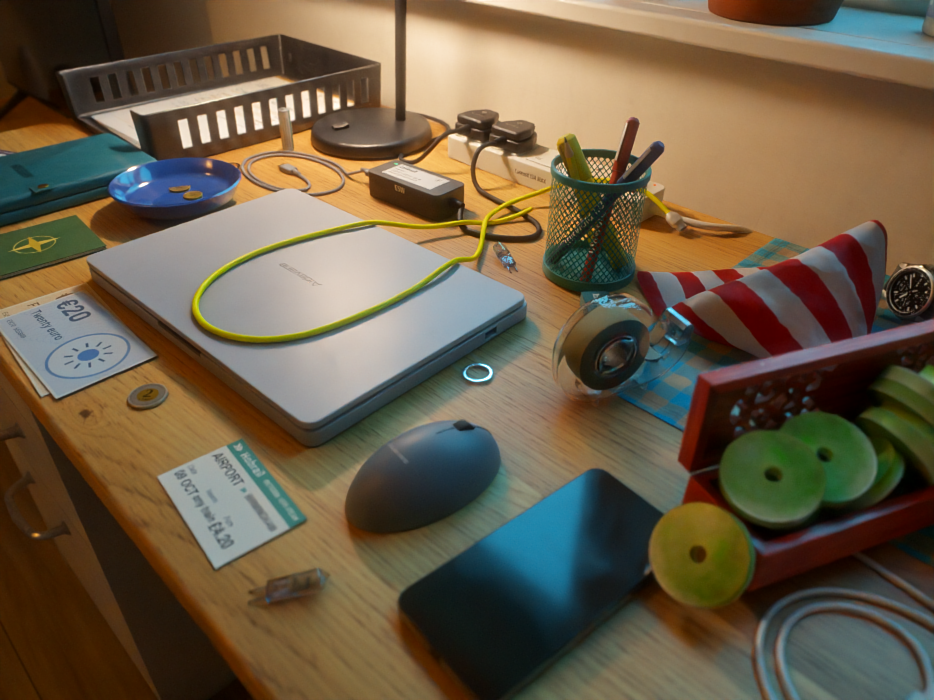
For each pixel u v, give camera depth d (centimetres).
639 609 35.6
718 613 35.5
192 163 77.8
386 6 100.0
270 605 35.6
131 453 44.3
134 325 56.0
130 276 58.0
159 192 75.1
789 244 68.5
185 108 81.2
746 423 38.8
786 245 68.3
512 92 90.2
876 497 36.4
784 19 63.3
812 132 66.5
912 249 64.5
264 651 33.5
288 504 40.8
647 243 68.5
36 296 59.4
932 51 56.2
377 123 90.3
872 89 61.6
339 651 33.6
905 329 40.2
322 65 107.5
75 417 47.0
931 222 62.5
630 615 35.3
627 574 36.2
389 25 101.1
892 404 39.0
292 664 33.0
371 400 46.8
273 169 83.0
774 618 35.3
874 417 38.3
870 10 70.3
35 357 52.1
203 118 95.5
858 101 62.8
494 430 46.4
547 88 86.1
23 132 92.6
